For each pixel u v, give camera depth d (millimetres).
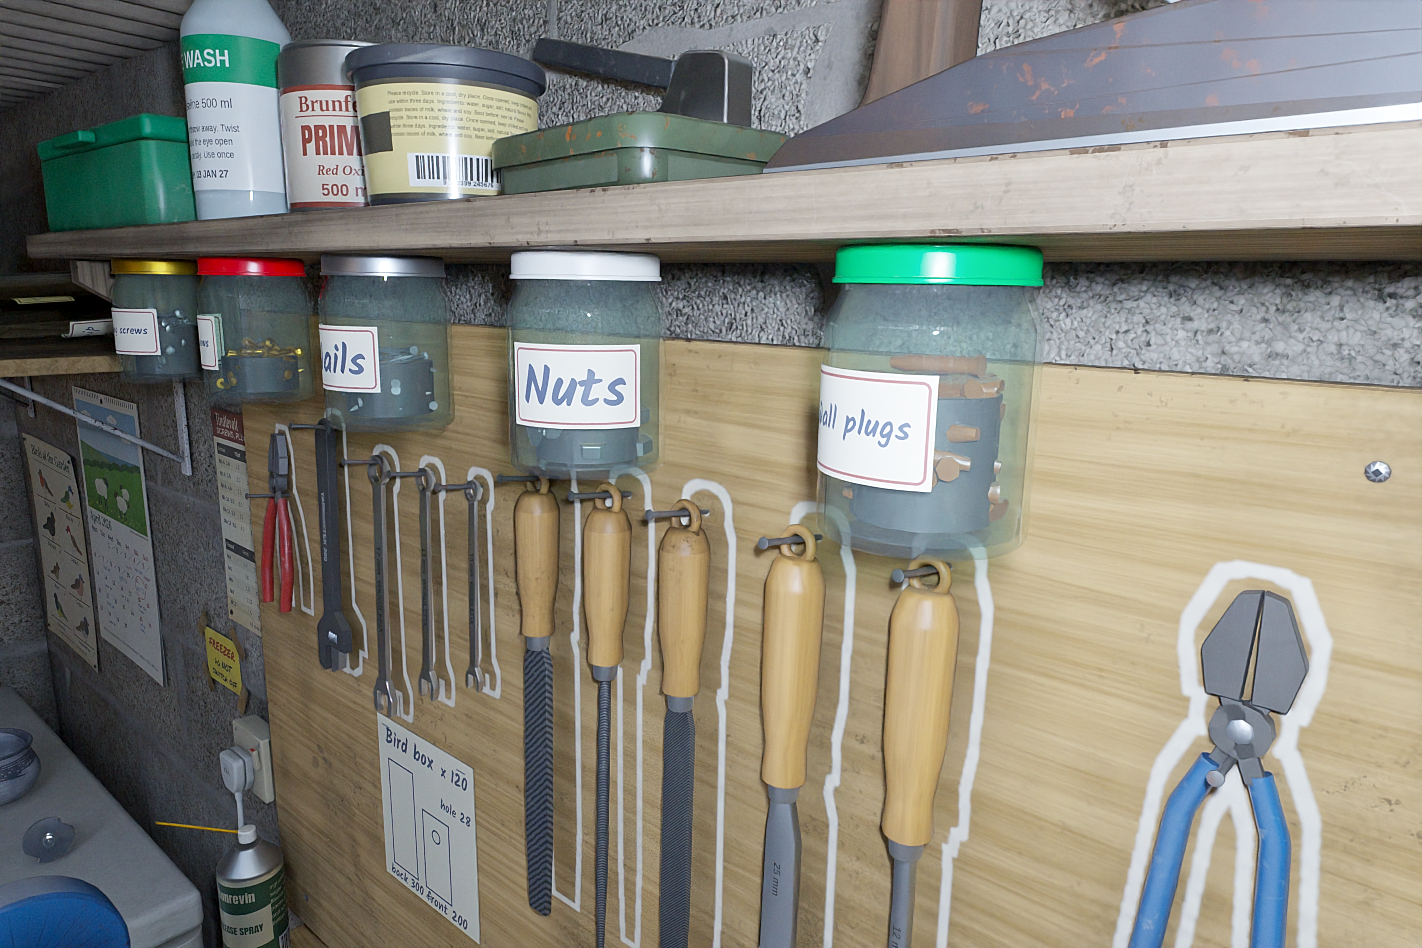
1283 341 388
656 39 589
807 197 268
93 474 1502
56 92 1364
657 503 567
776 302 556
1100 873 414
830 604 491
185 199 660
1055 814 424
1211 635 358
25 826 1351
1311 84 199
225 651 1231
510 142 384
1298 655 340
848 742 496
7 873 1244
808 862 528
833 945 524
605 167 342
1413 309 358
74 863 1268
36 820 1366
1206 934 387
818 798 516
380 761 857
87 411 1474
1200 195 202
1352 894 349
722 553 537
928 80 263
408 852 846
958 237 246
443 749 781
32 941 815
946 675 422
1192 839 385
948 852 464
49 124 1404
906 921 454
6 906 798
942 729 427
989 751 441
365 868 915
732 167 355
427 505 724
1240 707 354
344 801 925
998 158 230
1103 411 384
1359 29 192
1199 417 360
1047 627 413
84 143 693
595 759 645
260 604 993
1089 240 250
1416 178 177
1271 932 353
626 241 320
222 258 607
